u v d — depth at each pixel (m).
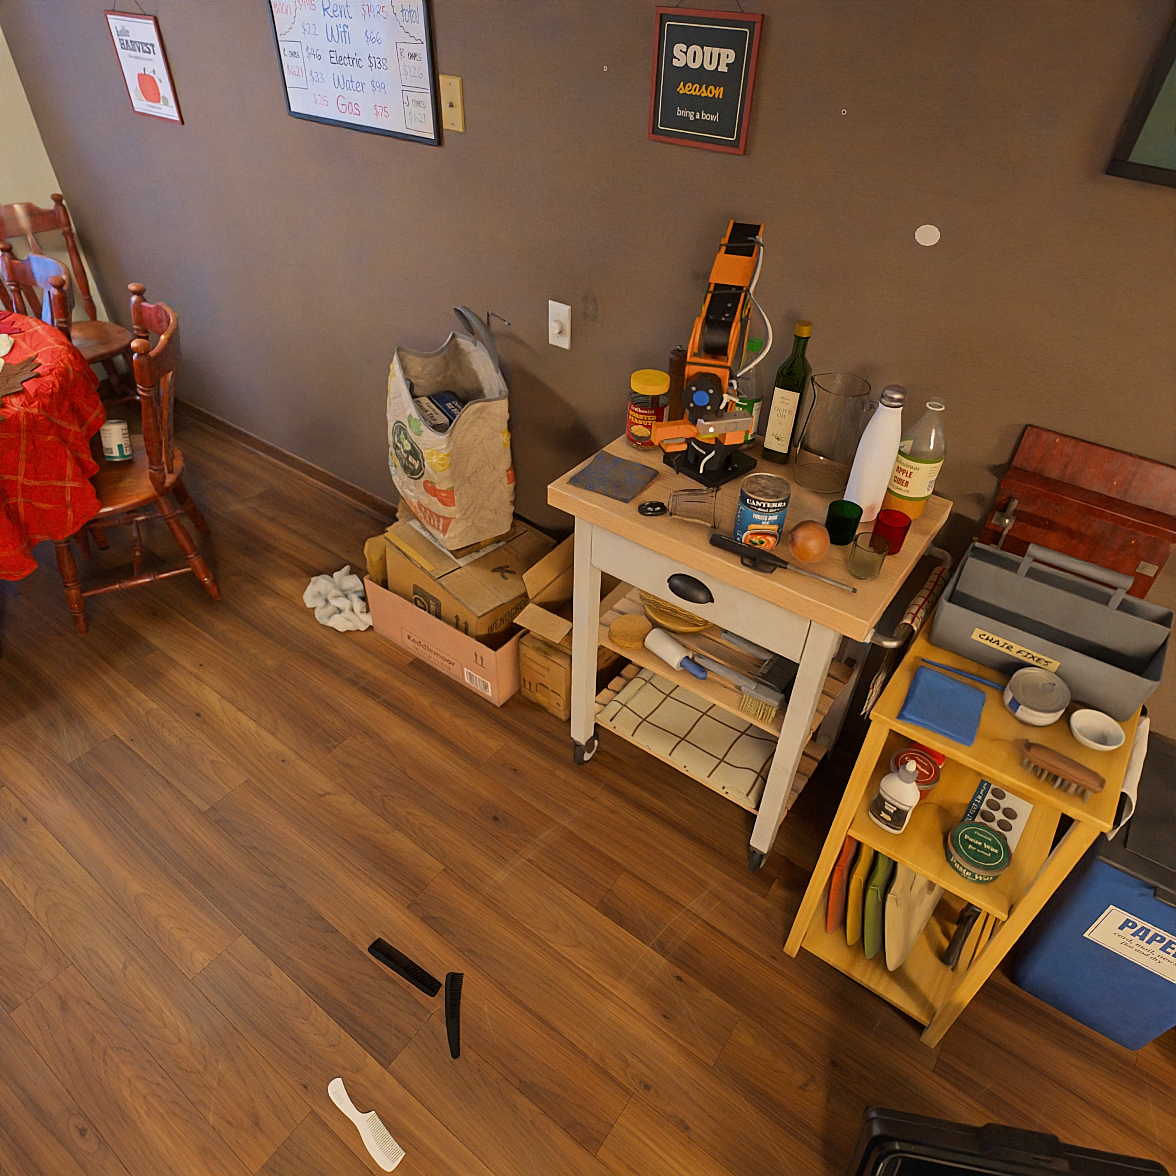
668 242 1.731
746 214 1.597
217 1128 1.474
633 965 1.726
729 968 1.727
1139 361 1.326
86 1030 1.598
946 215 1.387
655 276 1.793
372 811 2.010
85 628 2.466
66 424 2.213
